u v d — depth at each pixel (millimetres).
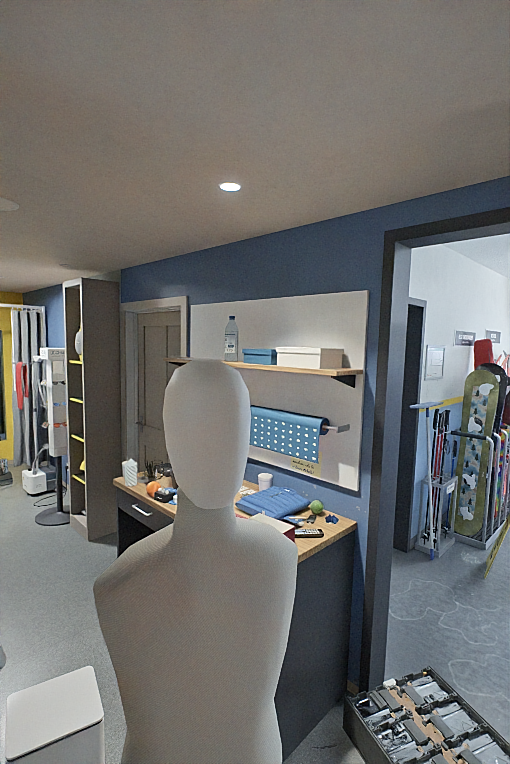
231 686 670
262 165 1371
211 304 2581
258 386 2325
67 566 3081
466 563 3250
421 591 2865
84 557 3213
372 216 1781
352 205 1744
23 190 1653
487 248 3407
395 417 1866
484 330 4363
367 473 1878
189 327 2798
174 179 1506
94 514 3492
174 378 691
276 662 728
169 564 668
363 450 1885
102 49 840
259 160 1334
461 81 916
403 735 1662
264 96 987
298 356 1854
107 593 655
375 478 1841
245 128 1137
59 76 929
